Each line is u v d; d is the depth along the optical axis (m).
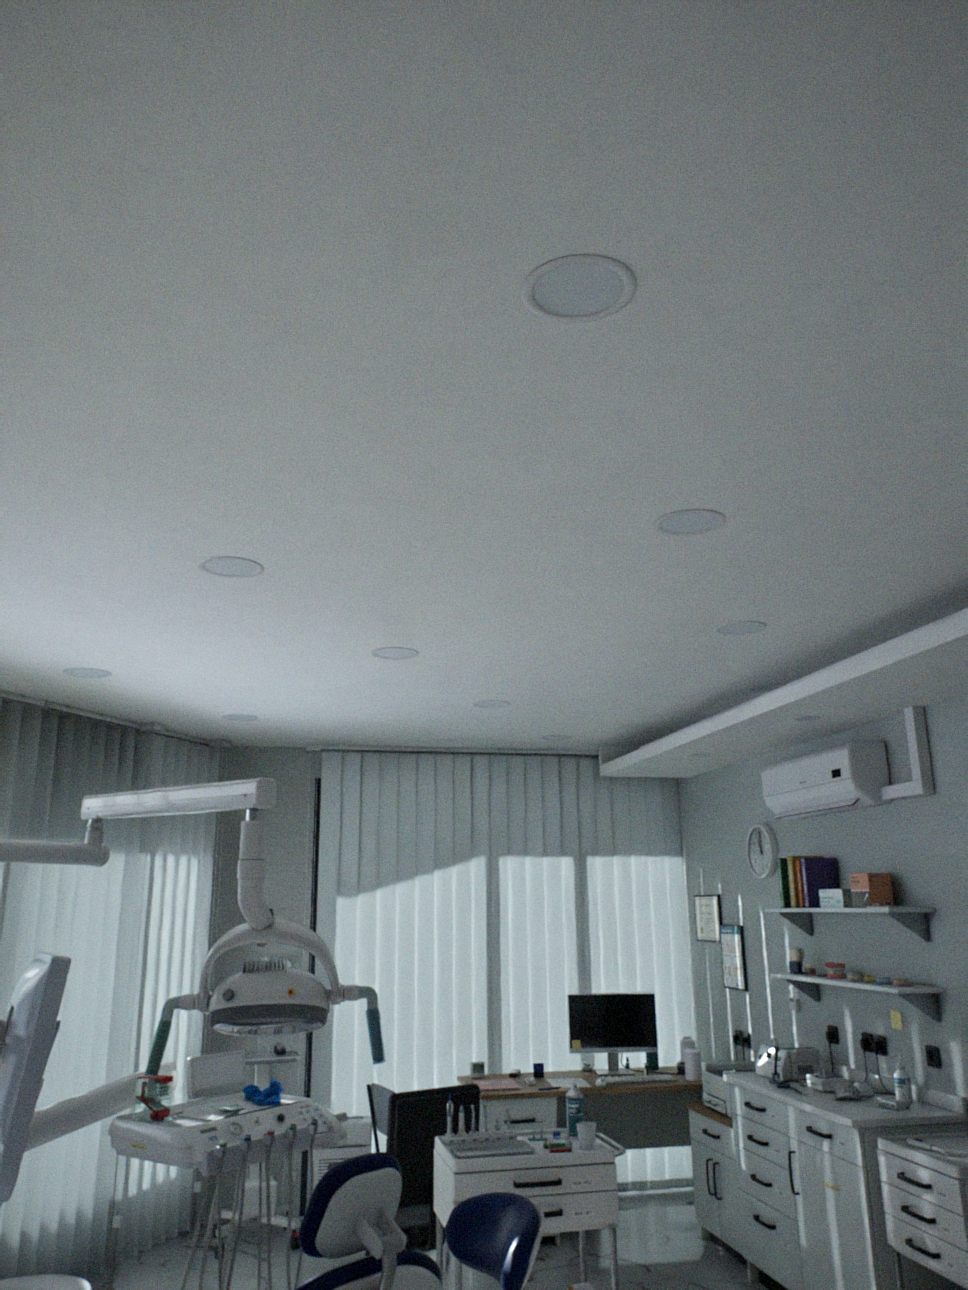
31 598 3.476
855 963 4.934
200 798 2.319
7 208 1.571
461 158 1.473
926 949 4.427
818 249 1.689
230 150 1.454
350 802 6.560
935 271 1.755
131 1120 3.108
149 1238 5.430
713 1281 4.901
